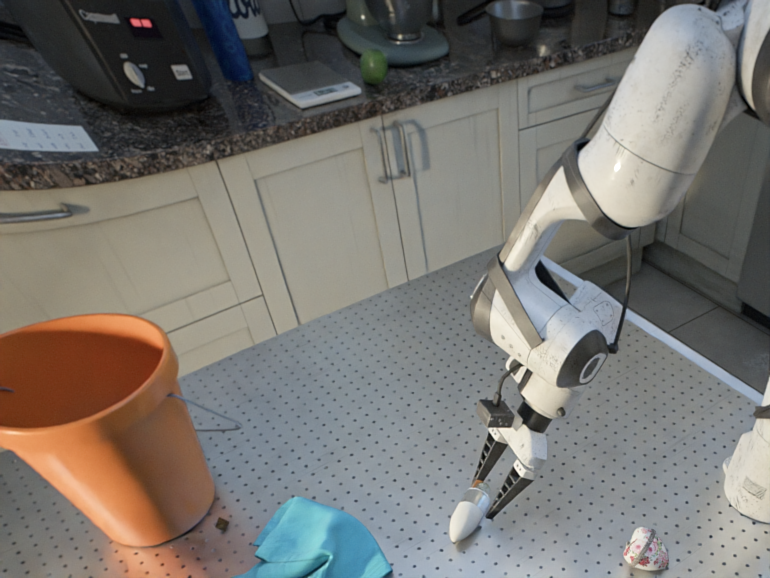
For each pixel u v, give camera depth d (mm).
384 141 1748
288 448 1170
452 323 1397
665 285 2783
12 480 1121
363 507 1090
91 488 899
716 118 620
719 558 1034
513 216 2181
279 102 1617
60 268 1484
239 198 1611
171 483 969
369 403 1243
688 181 669
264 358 1323
